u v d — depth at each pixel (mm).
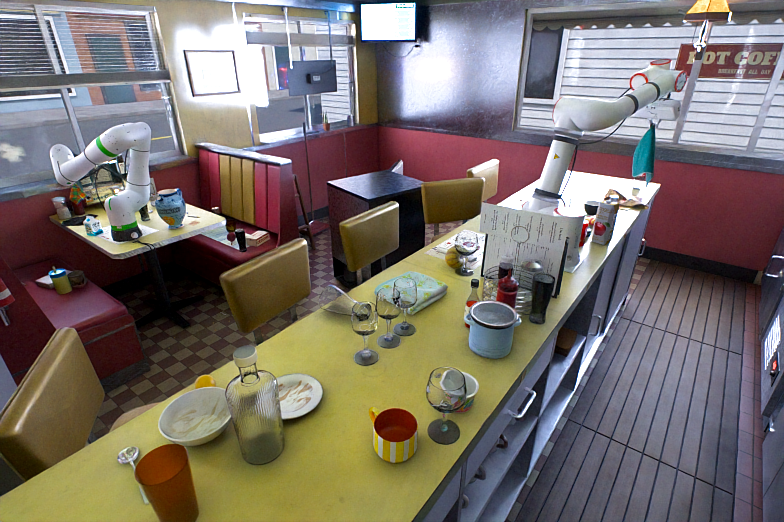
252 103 3866
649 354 2713
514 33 3962
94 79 2893
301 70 4138
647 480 1918
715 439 2118
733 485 1906
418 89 4782
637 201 2406
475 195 2799
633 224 2250
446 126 4734
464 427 1005
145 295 3396
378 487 868
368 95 5031
